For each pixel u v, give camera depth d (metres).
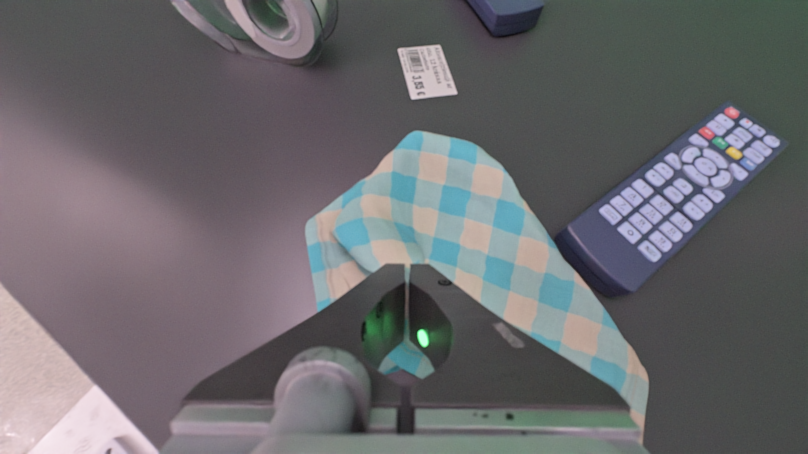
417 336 0.112
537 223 0.179
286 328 0.162
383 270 0.123
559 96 0.242
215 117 0.217
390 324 0.108
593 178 0.211
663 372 0.162
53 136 0.205
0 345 0.869
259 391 0.059
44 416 0.807
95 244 0.176
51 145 0.202
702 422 0.154
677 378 0.161
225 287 0.170
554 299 0.169
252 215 0.188
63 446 0.409
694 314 0.176
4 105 0.213
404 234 0.157
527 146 0.220
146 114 0.216
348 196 0.185
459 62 0.252
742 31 0.289
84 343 0.155
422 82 0.240
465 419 0.054
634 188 0.184
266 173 0.201
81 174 0.194
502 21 0.253
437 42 0.261
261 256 0.178
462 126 0.225
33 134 0.204
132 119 0.213
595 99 0.242
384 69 0.245
